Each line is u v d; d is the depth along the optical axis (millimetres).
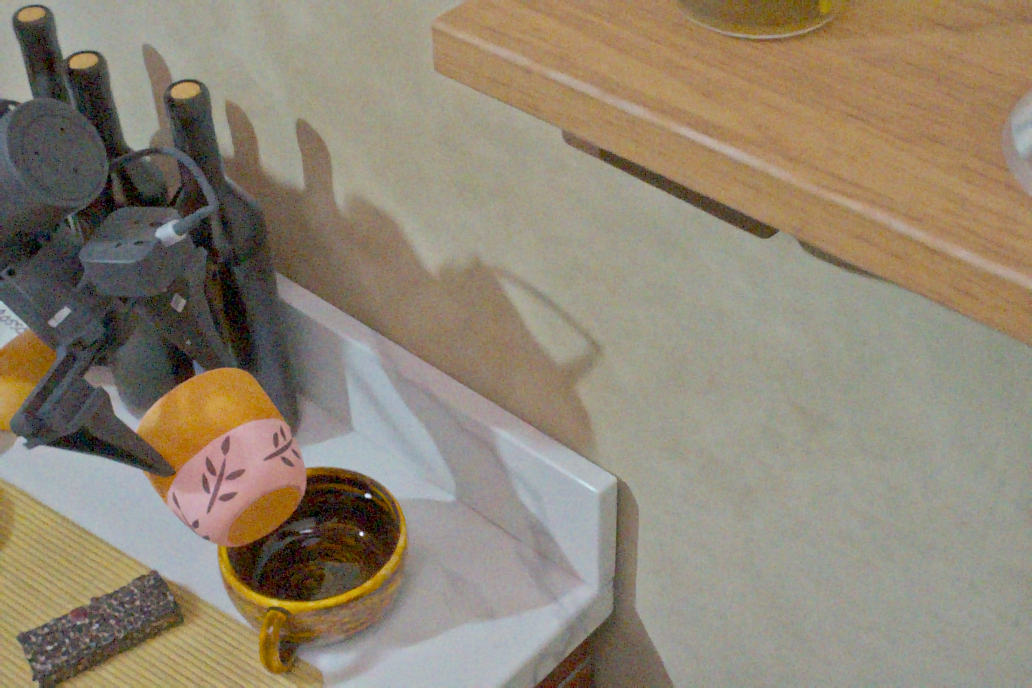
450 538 1050
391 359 1047
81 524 1067
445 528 1057
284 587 1006
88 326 828
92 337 824
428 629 988
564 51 539
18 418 801
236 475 861
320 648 978
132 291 788
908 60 529
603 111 519
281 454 880
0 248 804
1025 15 553
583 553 994
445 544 1045
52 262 818
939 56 531
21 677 960
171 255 792
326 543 1036
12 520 1067
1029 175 464
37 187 753
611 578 1013
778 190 481
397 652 974
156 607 983
